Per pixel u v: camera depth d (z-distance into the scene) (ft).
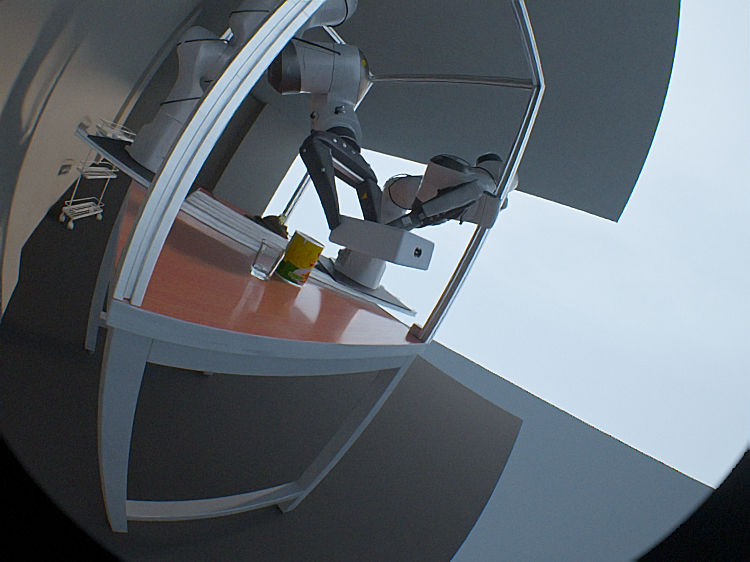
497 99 6.805
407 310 2.826
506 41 4.863
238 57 0.651
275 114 20.313
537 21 3.957
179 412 2.325
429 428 5.049
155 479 1.123
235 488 1.672
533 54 2.152
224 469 1.876
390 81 4.045
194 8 8.529
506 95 6.444
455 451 4.302
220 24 10.232
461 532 1.841
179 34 9.026
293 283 1.827
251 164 20.085
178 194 0.639
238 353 0.884
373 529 1.754
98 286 2.086
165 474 1.277
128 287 0.580
